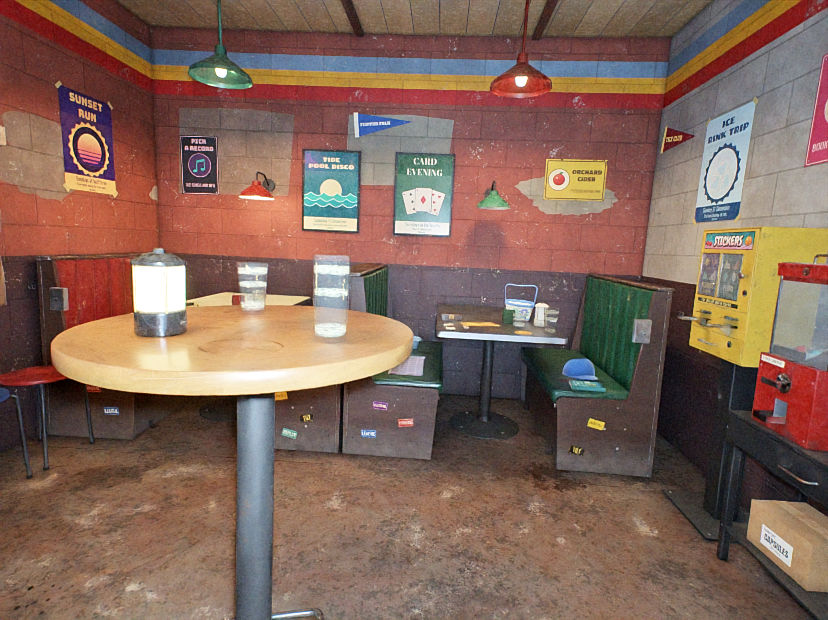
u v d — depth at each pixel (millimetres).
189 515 2019
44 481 2252
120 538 1859
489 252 3593
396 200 3571
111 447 2614
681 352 2923
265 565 944
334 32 3450
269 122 3570
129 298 3229
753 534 1768
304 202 3618
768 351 1899
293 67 3507
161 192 3695
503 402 3629
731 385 2080
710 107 2770
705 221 2739
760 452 1670
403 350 800
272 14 3229
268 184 3605
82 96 2925
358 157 3547
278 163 3606
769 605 1678
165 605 1541
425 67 3447
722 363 2150
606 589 1698
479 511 2137
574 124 3433
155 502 2106
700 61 2917
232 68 2598
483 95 3446
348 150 3546
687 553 1928
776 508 1728
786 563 1621
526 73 2454
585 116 3421
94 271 2913
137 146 3443
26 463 2260
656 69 3352
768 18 2330
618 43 3345
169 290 779
